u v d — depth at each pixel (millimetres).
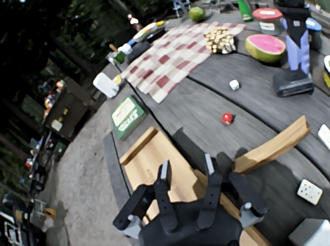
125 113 475
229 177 127
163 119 376
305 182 121
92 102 3606
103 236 1106
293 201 124
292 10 79
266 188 165
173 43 631
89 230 1250
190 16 602
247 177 193
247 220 84
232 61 345
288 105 201
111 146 1035
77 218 1491
